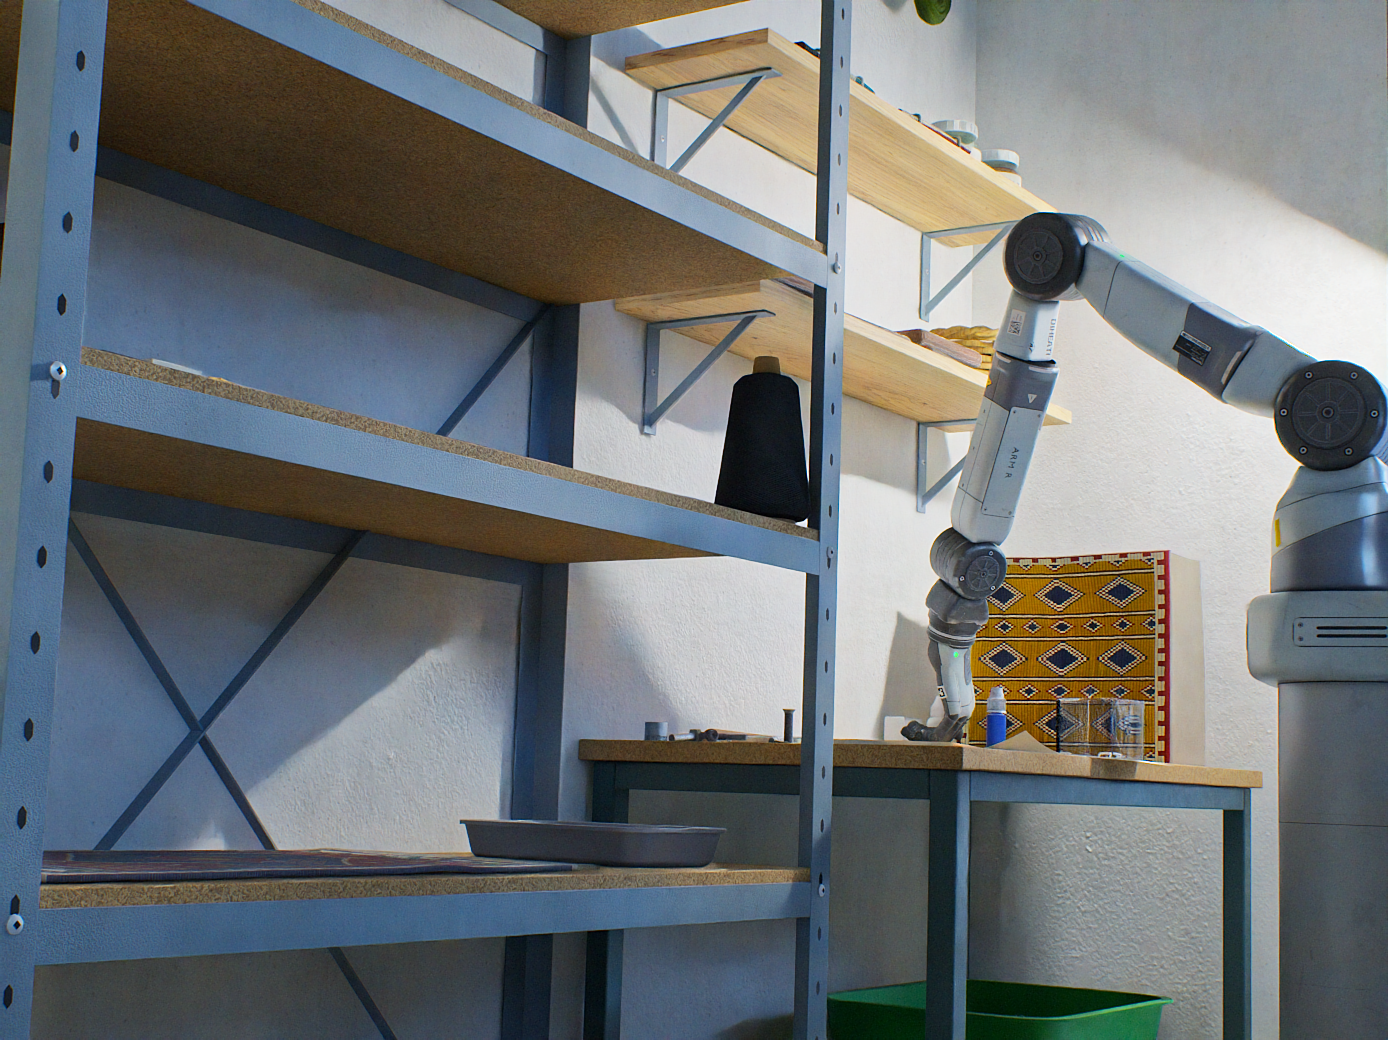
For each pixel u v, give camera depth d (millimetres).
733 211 1835
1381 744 2022
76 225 1209
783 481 1925
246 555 1803
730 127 2503
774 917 1834
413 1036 1958
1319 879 2032
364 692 1922
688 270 2019
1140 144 2955
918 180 2691
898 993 2597
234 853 1609
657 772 2148
